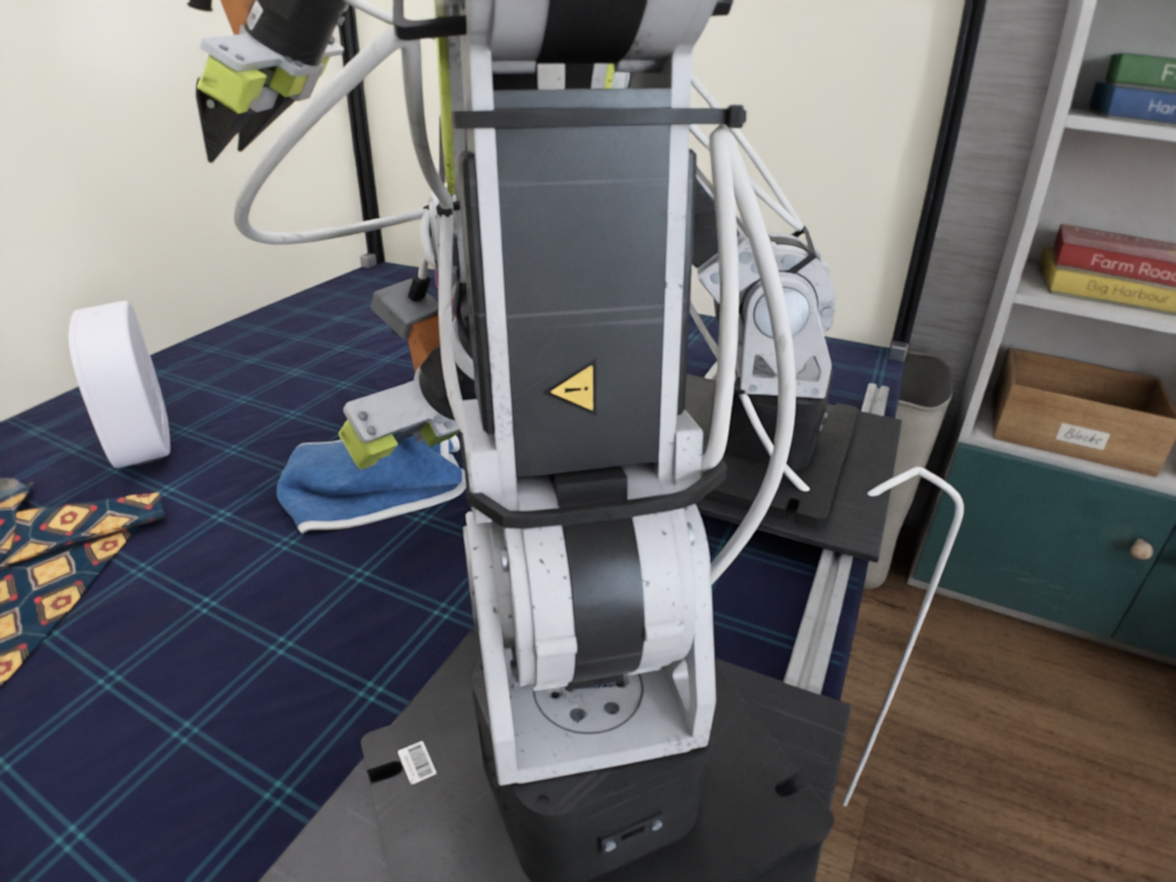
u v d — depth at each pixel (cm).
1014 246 118.4
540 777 23.5
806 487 48.7
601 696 25.7
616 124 16.9
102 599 43.3
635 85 19.9
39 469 56.7
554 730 24.4
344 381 71.6
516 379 19.5
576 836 23.6
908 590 156.1
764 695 34.6
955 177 136.6
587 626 20.3
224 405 67.0
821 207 76.0
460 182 18.8
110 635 40.7
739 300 46.7
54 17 59.1
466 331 40.7
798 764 31.1
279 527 50.4
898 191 71.6
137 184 71.5
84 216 67.2
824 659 37.3
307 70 43.4
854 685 133.0
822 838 27.7
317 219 96.5
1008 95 125.2
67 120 63.1
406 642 40.9
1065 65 99.7
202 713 36.1
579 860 24.6
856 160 72.1
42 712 35.4
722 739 31.3
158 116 71.6
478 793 29.0
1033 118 124.9
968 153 133.4
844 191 74.1
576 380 19.8
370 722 36.0
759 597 44.4
